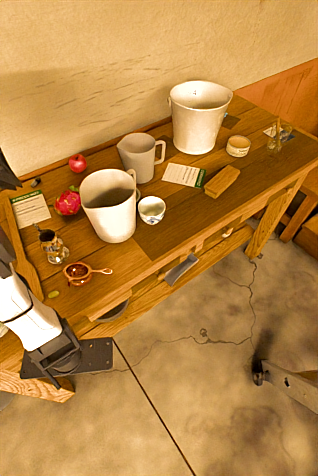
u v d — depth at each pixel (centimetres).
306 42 143.9
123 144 87.4
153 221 77.6
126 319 128.5
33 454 113.2
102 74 88.2
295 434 117.5
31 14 67.1
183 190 90.5
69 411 122.5
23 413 122.0
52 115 87.2
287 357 136.6
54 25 71.5
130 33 84.9
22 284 39.5
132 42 87.2
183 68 106.3
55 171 96.4
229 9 101.1
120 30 82.5
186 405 124.0
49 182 92.8
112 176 72.8
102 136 104.5
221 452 113.7
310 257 173.3
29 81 76.7
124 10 79.4
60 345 48.6
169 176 94.4
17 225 80.9
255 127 114.0
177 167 97.5
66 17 71.9
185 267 145.2
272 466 111.0
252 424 119.6
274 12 115.8
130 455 113.1
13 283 33.8
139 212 77.1
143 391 127.9
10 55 70.1
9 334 61.4
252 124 115.4
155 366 134.0
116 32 82.1
